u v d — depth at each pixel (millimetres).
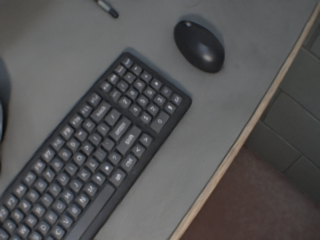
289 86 1078
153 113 488
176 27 557
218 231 1353
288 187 1454
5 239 393
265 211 1401
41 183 429
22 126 485
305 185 1406
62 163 443
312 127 1129
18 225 408
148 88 503
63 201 430
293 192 1446
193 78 543
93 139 462
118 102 495
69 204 428
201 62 533
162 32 578
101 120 479
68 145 454
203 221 1367
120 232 436
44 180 437
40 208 416
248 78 553
